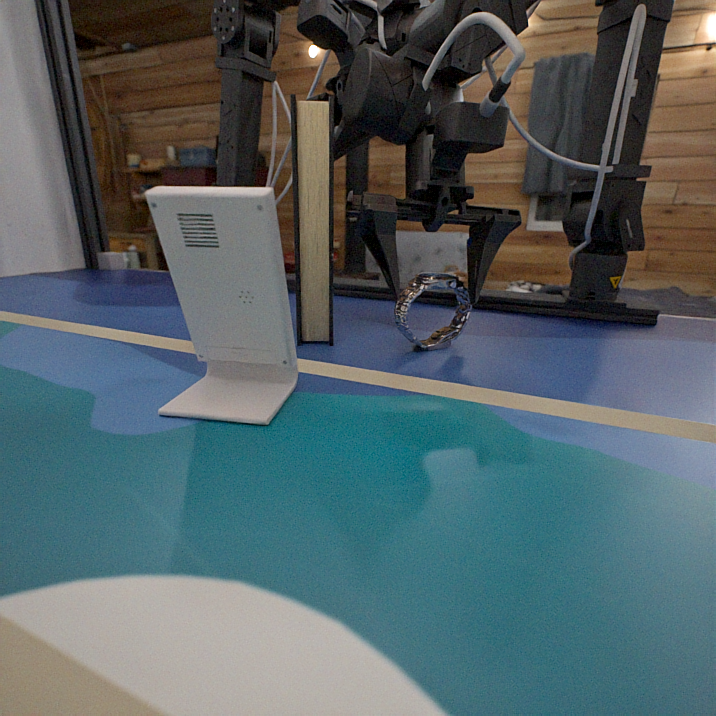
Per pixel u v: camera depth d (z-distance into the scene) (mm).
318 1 412
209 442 226
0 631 122
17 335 413
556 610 133
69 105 804
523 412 270
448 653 119
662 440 239
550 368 353
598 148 475
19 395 279
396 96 347
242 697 107
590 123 480
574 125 2561
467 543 159
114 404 269
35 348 375
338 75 474
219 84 3476
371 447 225
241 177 679
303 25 433
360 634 124
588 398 294
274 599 134
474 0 339
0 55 731
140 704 105
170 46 3398
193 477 196
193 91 3610
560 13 2399
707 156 2414
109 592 135
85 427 239
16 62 754
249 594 136
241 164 669
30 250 826
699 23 2232
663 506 183
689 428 253
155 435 232
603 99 462
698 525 172
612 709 106
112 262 893
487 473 204
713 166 2416
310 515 172
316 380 316
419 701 107
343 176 3338
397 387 305
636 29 406
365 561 150
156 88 3728
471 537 162
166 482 192
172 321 481
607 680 113
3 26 728
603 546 159
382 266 386
